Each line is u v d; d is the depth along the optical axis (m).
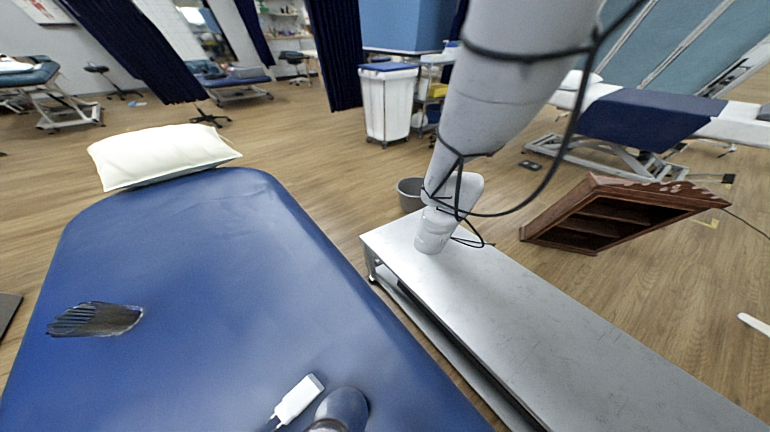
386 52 2.607
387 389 0.344
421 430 0.310
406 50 2.386
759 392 0.804
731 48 1.913
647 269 1.201
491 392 0.654
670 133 1.397
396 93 1.854
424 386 0.348
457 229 0.660
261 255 0.541
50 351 0.385
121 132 2.677
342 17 1.503
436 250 0.564
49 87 2.472
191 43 4.030
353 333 0.407
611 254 1.278
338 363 0.370
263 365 0.368
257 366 0.367
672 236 1.385
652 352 0.415
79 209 1.585
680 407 0.356
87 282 0.486
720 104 1.424
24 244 1.337
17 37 3.056
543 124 2.880
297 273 0.503
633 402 0.361
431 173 0.305
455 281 0.529
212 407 0.328
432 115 2.519
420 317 0.820
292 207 0.688
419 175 1.932
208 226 0.619
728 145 2.164
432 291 0.509
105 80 3.776
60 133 2.654
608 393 0.370
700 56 2.015
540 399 0.364
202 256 0.540
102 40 2.744
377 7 2.304
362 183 1.837
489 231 1.418
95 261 0.528
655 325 0.981
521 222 1.481
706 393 0.370
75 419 0.319
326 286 0.479
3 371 0.853
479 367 0.658
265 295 0.462
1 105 3.176
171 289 0.473
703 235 1.391
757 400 0.787
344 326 0.416
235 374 0.359
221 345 0.391
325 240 0.596
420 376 0.359
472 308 0.479
